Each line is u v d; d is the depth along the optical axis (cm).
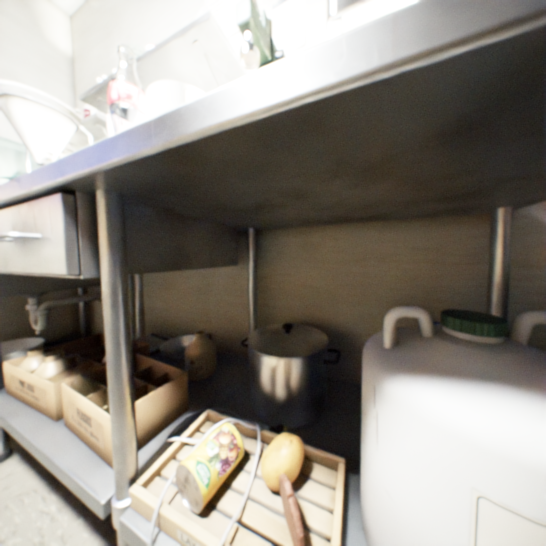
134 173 26.3
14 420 54.5
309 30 72.0
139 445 45.4
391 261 65.8
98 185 30.5
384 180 29.8
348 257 71.1
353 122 16.8
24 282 79.3
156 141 20.5
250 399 60.0
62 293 131.5
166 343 90.0
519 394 18.8
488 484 17.1
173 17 97.1
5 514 53.3
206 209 46.6
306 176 28.0
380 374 26.2
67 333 134.0
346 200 40.4
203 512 33.0
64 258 32.2
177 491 36.0
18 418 55.2
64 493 57.9
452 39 10.9
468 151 21.7
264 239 84.2
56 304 98.9
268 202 41.2
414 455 21.4
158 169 25.2
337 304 73.6
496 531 16.9
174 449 42.3
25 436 49.6
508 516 16.4
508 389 19.3
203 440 39.4
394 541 24.0
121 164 23.8
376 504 27.0
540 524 15.5
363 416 31.4
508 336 26.7
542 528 15.5
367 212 51.9
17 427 52.2
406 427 22.1
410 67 12.0
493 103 14.8
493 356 22.6
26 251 38.1
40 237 35.3
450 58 11.4
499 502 16.7
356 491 37.2
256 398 54.6
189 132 18.7
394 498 23.8
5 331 110.6
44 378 60.2
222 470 35.1
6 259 42.5
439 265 60.7
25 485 60.1
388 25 12.0
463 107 15.2
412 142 19.8
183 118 18.8
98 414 42.9
